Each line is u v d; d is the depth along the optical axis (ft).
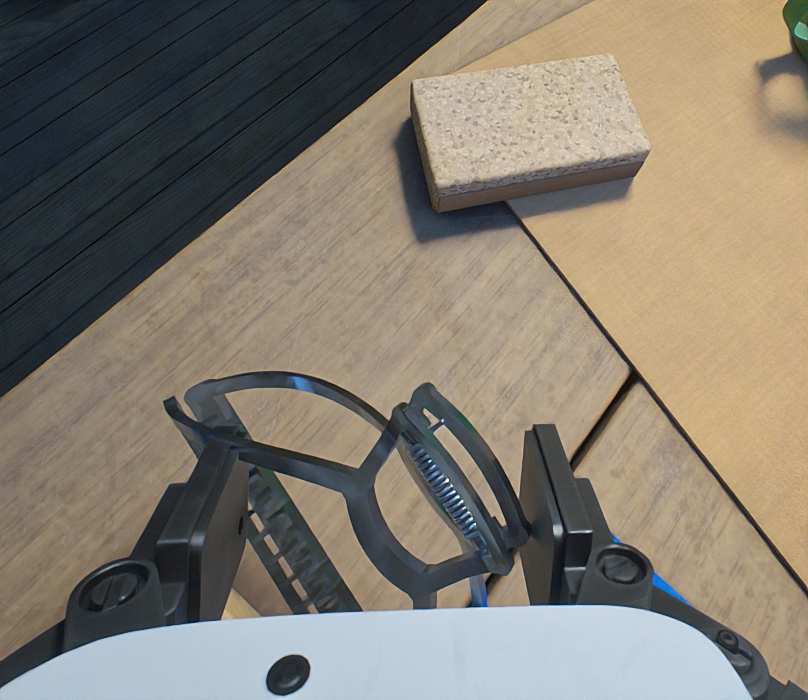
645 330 1.066
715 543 0.941
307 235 1.076
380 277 1.059
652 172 1.210
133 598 0.372
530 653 0.300
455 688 0.281
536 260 1.109
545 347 1.041
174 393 0.940
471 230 1.119
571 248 1.116
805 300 1.129
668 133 1.256
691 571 0.921
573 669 0.295
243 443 0.497
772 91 1.339
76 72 4.382
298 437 0.935
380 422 0.560
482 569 0.480
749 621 0.901
